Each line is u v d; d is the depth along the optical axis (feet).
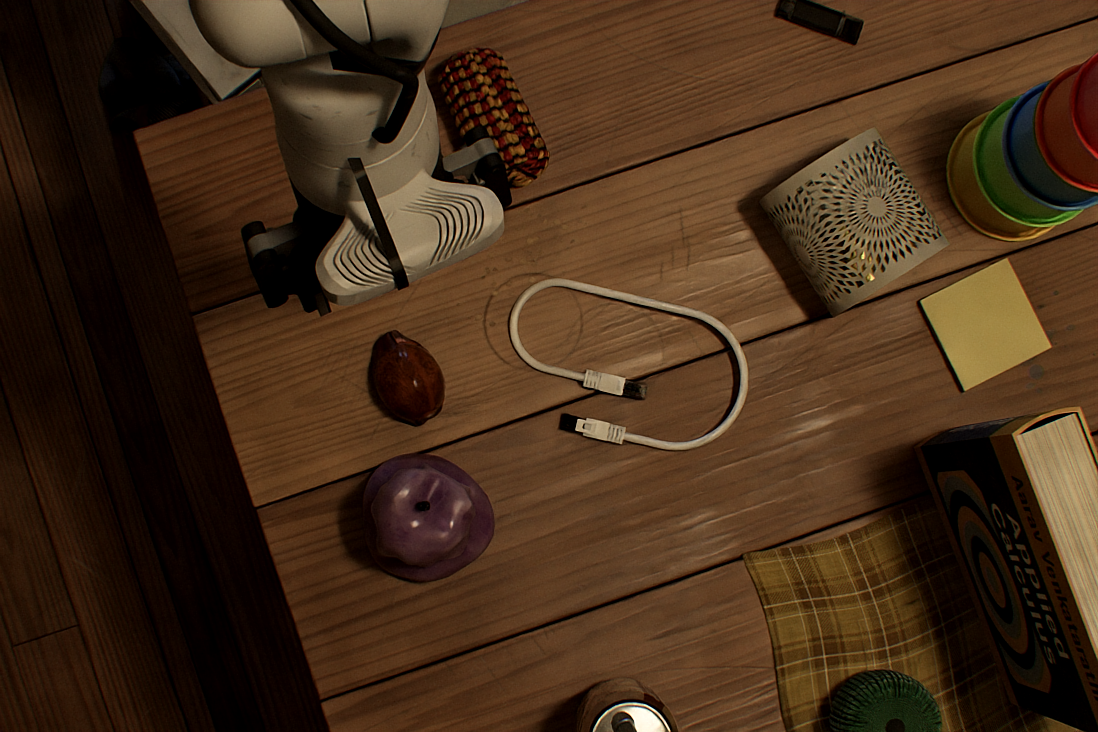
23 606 6.782
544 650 4.413
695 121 4.507
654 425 4.455
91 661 6.782
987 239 4.507
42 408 6.834
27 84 6.914
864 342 4.481
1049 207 4.055
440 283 4.465
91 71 6.923
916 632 4.434
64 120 6.908
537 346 4.461
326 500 4.422
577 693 4.408
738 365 4.470
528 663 4.410
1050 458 3.593
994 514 3.935
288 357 4.443
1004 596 4.107
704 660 4.421
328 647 4.399
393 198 2.771
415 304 4.460
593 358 4.462
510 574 4.422
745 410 4.463
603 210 4.487
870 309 4.487
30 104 6.909
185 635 6.796
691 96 4.511
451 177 3.062
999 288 4.465
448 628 4.410
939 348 4.483
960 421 4.475
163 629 6.791
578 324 4.467
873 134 4.247
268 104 4.482
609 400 4.456
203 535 6.818
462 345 4.456
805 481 4.455
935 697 4.425
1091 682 3.654
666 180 4.496
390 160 2.689
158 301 6.872
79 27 6.933
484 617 4.414
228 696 6.781
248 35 2.261
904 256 4.466
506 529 4.429
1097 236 4.515
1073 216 4.274
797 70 4.522
